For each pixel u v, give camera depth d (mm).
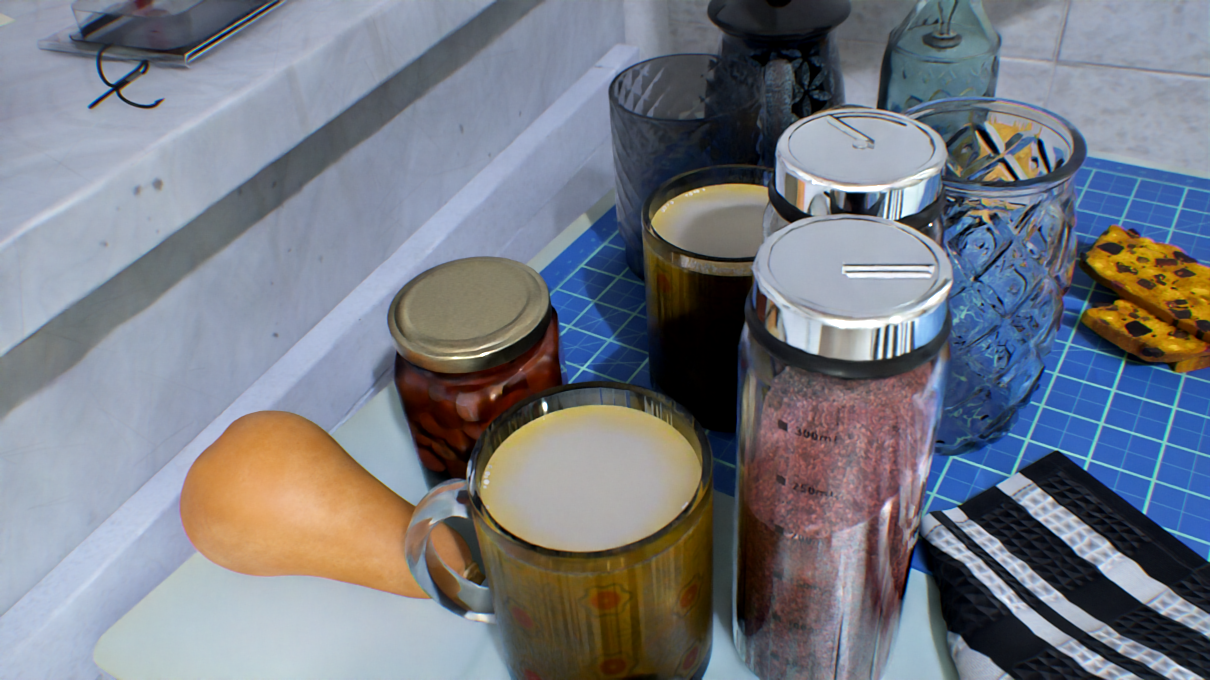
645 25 810
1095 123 699
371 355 558
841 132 326
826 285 266
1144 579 385
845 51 745
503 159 669
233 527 379
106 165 361
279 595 413
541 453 343
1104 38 665
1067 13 666
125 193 362
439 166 616
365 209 558
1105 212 585
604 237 602
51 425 405
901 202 303
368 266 572
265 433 391
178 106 396
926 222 311
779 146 322
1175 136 683
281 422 399
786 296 263
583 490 328
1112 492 420
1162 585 383
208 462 387
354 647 391
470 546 426
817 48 572
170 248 440
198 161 389
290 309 520
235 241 474
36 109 402
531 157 676
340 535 384
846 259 273
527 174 676
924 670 367
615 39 805
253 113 409
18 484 397
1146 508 415
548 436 349
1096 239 565
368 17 462
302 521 382
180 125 382
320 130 511
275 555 385
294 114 431
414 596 393
